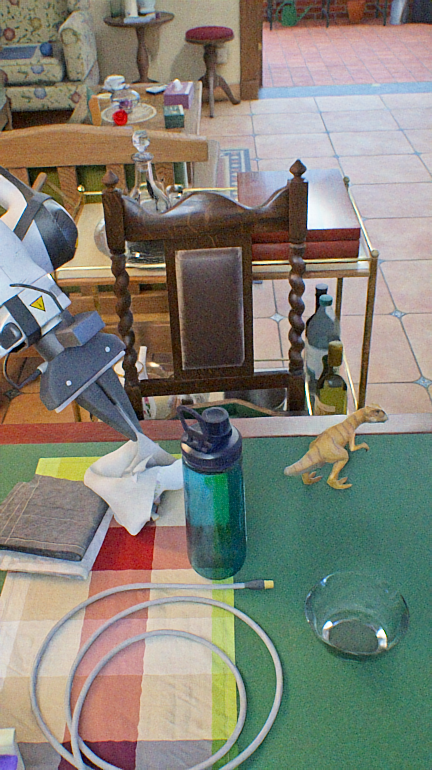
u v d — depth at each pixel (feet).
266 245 5.323
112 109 11.962
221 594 3.002
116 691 2.670
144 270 5.425
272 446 3.735
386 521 3.295
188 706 2.615
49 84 15.004
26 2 15.898
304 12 24.787
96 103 10.957
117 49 17.237
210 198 4.761
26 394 8.379
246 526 3.302
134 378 5.309
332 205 5.581
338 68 19.963
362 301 9.789
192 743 2.506
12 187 3.381
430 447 3.684
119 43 17.166
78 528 3.191
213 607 2.952
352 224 5.290
